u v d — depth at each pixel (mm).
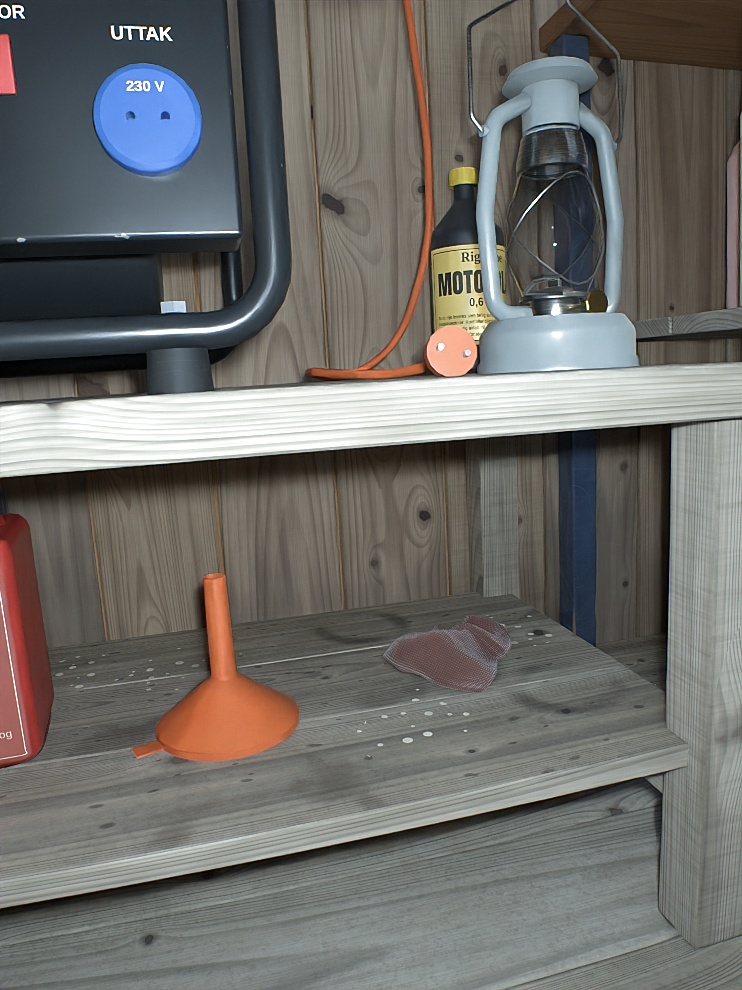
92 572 843
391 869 655
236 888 639
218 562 880
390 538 931
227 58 407
